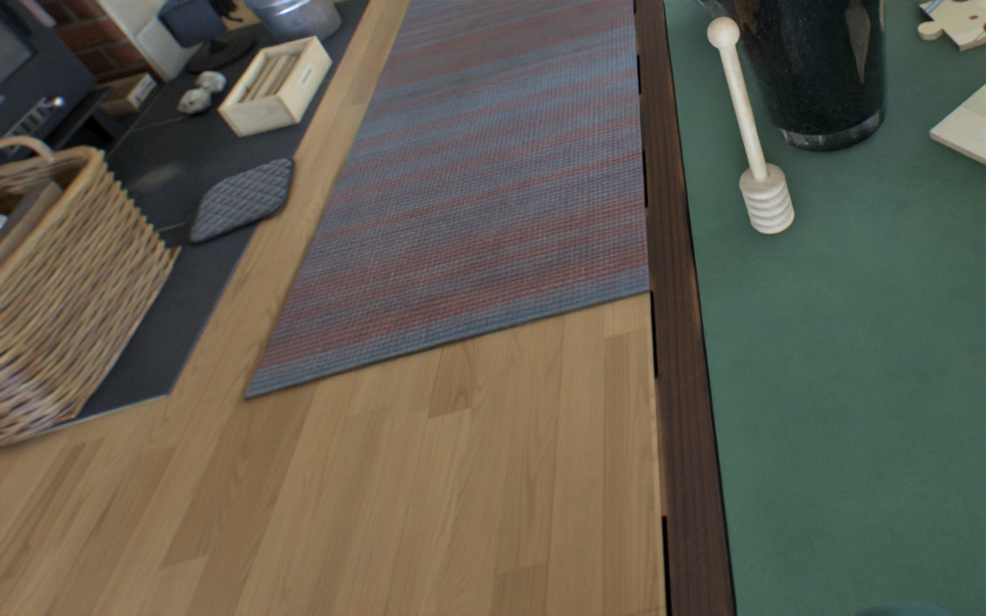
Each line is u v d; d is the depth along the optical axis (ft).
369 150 5.840
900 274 1.080
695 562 0.868
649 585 3.115
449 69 6.472
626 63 5.898
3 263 4.276
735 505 0.903
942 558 0.819
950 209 1.145
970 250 1.084
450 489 3.624
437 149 5.637
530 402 3.853
